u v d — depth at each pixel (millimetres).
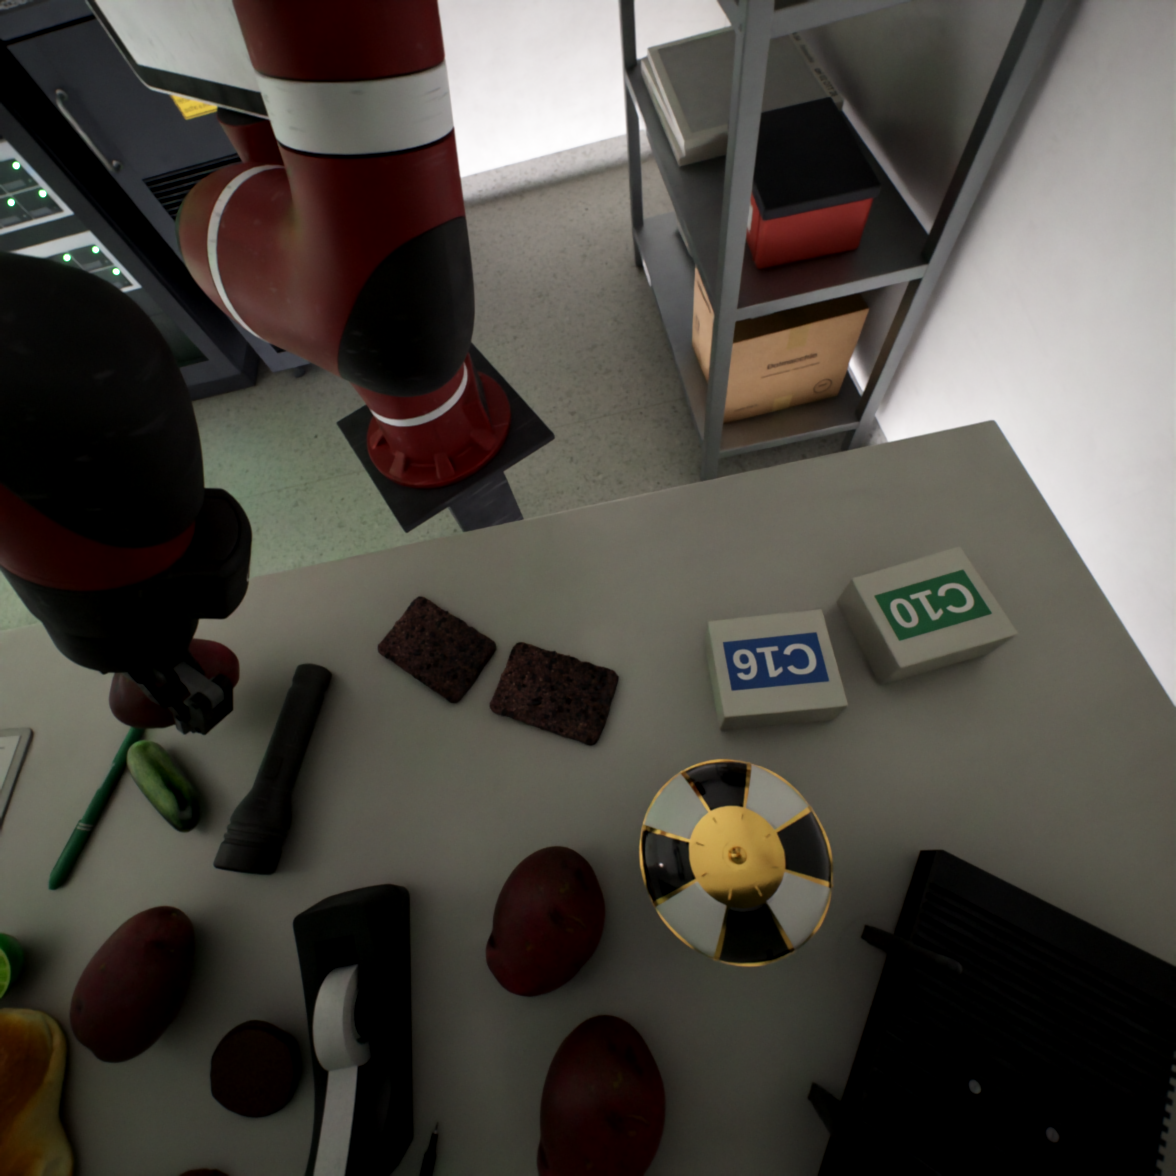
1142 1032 305
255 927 435
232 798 481
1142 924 353
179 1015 417
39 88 1361
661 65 1368
